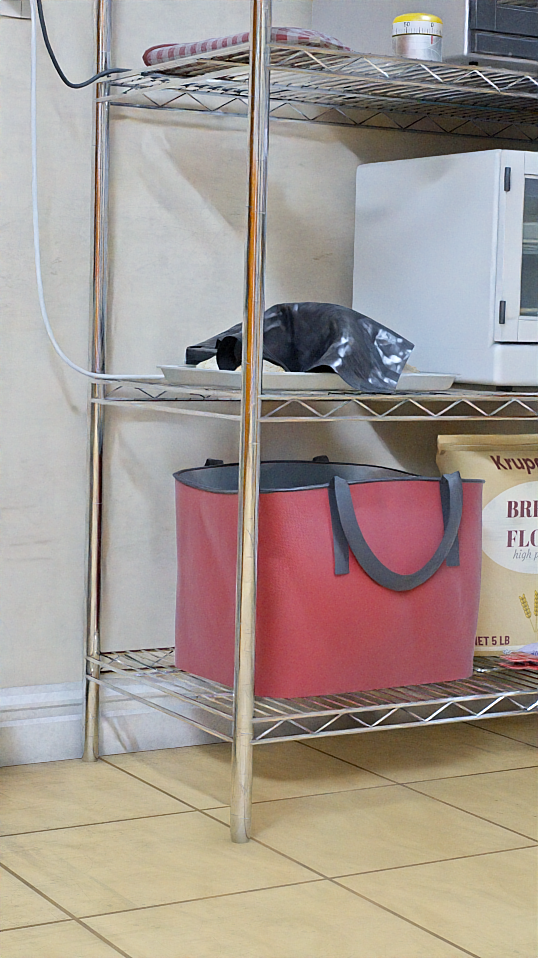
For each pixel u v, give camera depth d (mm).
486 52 2246
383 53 2400
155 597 2563
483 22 2237
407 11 2350
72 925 1824
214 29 2531
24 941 1774
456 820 2244
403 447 2757
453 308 2386
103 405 2448
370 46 2426
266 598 2216
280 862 2052
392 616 2265
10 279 2410
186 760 2511
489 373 2322
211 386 2250
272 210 2604
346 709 2179
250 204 2057
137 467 2531
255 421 2078
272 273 2613
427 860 2074
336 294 2671
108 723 2528
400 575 2249
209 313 2567
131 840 2123
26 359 2432
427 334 2439
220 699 2621
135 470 2530
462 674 2374
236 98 2531
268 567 2212
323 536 2213
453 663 2356
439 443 2527
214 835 2152
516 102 2546
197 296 2555
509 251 2301
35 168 2323
